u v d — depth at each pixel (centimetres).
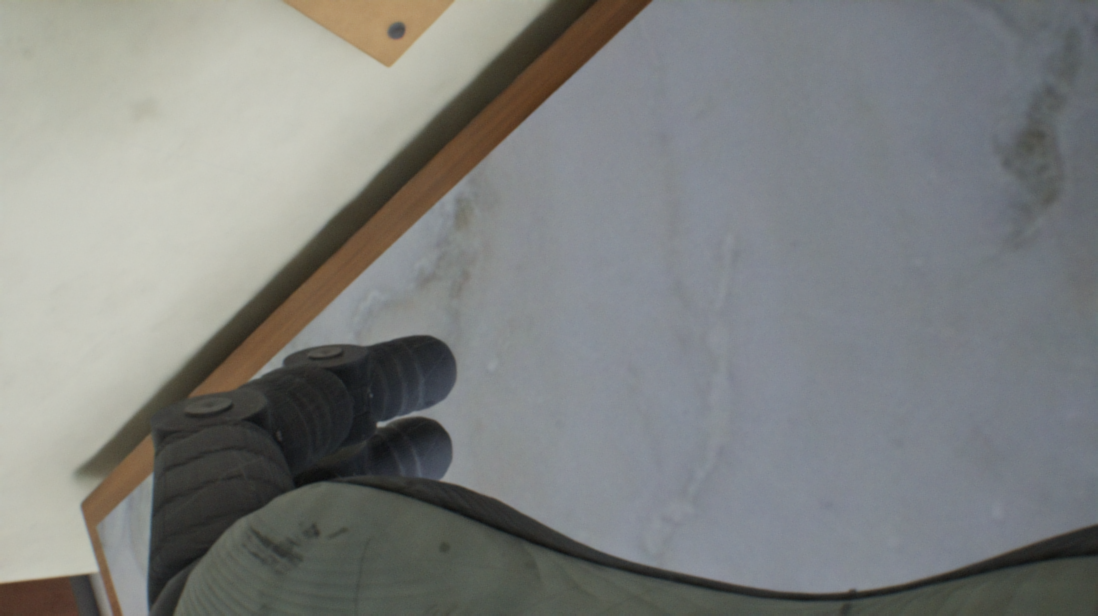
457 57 35.7
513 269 33.9
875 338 26.7
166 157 32.2
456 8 33.5
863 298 27.1
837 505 26.5
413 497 6.3
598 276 32.0
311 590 5.6
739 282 29.2
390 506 6.2
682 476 29.2
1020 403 24.5
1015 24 26.0
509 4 34.7
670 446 29.6
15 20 24.9
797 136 29.0
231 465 9.1
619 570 5.6
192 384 45.8
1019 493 24.1
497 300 34.1
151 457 43.3
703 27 31.4
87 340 38.4
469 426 33.8
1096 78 24.7
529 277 33.5
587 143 33.1
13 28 25.1
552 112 34.1
